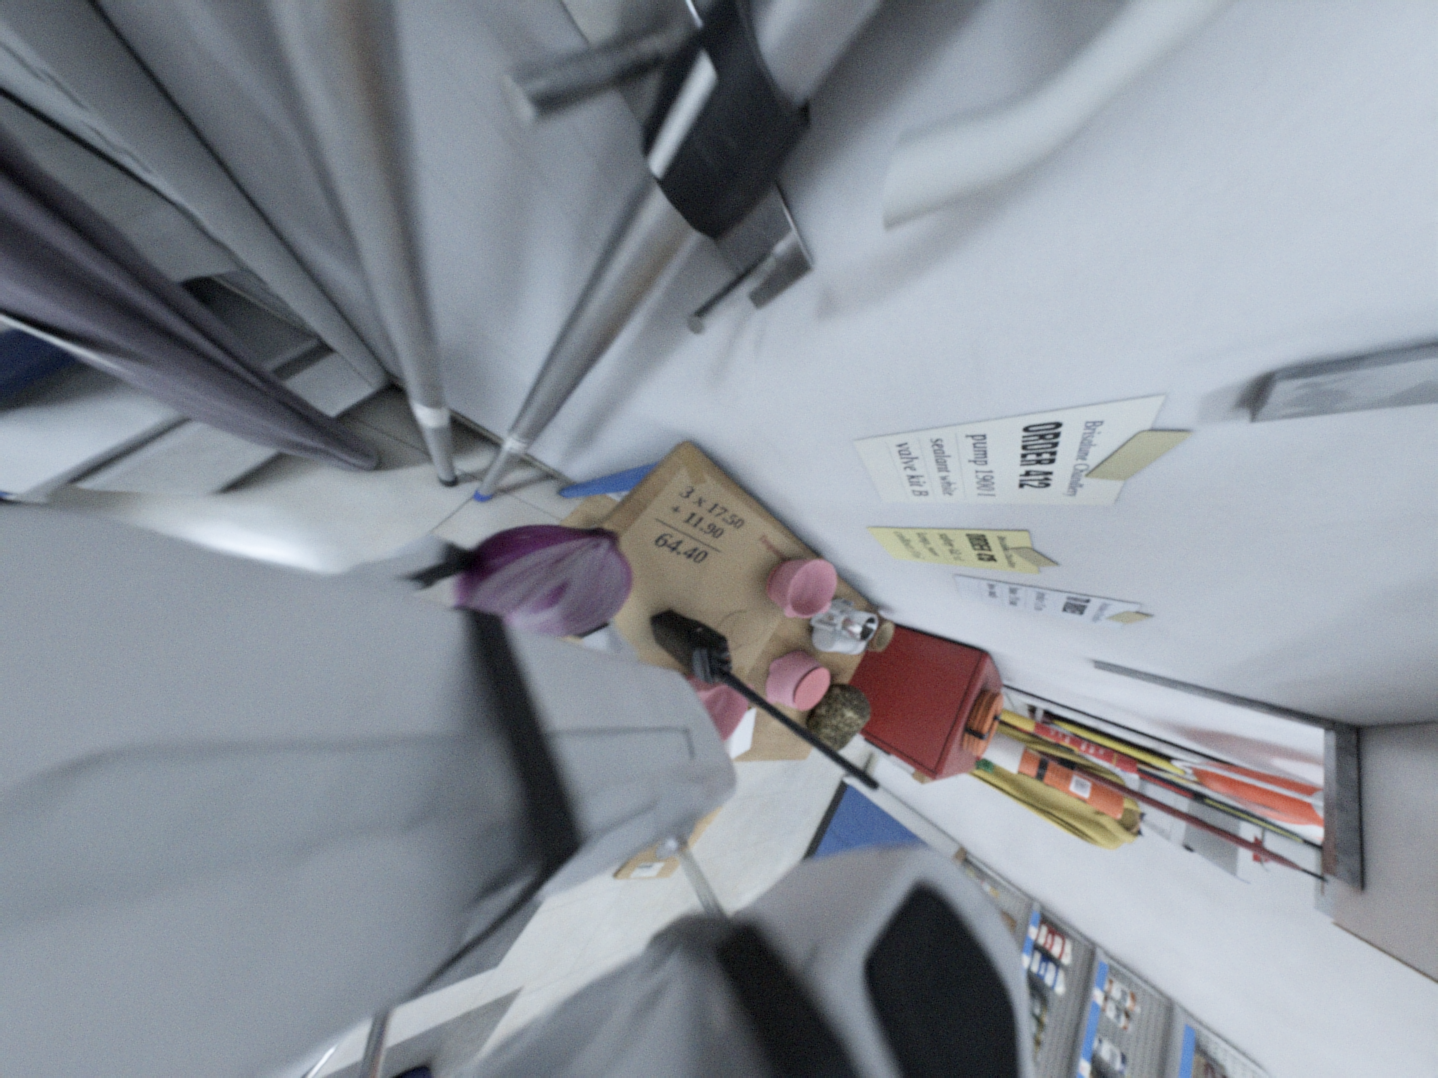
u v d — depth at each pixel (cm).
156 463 44.5
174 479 49.1
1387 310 9.4
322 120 9.3
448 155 17.2
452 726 5.7
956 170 8.0
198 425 44.7
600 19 10.4
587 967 139.5
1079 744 67.5
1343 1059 144.4
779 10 7.3
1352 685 26.7
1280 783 46.3
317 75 8.3
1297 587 19.8
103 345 20.5
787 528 50.7
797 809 240.7
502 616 8.8
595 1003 5.7
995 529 27.6
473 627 7.5
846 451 26.3
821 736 57.2
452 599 85.2
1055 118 6.9
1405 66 6.6
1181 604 26.3
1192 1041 152.9
